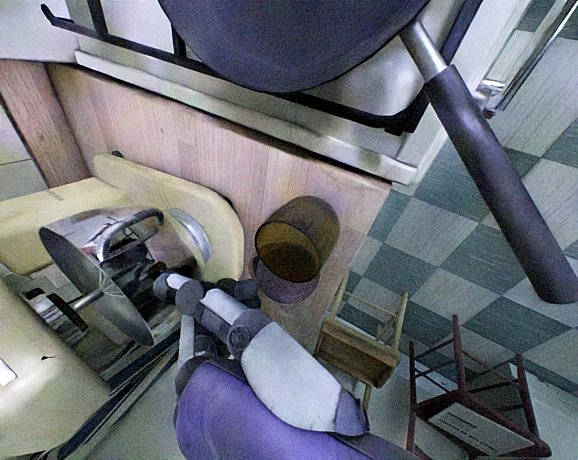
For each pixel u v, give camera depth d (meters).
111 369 0.866
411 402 1.218
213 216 0.332
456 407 0.998
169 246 0.282
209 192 0.329
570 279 0.130
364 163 0.244
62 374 0.185
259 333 0.160
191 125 0.307
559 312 1.029
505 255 1.014
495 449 1.023
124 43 0.286
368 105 0.226
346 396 0.143
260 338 0.158
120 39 0.287
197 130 0.307
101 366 0.736
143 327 0.357
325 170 0.250
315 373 0.146
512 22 0.164
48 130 0.429
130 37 0.317
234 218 0.334
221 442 0.128
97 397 0.227
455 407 1.001
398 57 0.197
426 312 1.367
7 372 0.169
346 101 0.233
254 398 0.137
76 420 0.215
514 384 1.095
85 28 0.306
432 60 0.130
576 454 0.984
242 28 0.207
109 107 0.369
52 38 0.345
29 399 0.169
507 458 1.055
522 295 1.066
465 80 0.177
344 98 0.232
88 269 0.357
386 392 1.441
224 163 0.314
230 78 0.191
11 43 0.316
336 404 0.135
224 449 0.128
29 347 0.184
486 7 0.155
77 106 0.410
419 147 0.214
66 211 0.349
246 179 0.310
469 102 0.127
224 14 0.208
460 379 1.029
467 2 0.145
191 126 0.308
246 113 0.280
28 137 0.410
